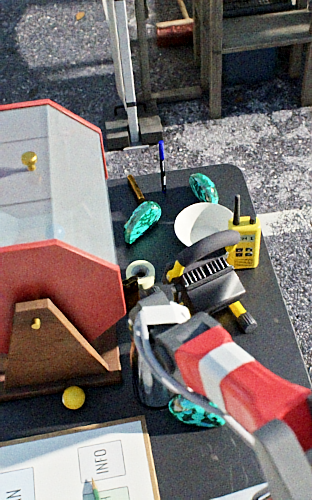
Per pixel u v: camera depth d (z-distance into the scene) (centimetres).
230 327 120.2
